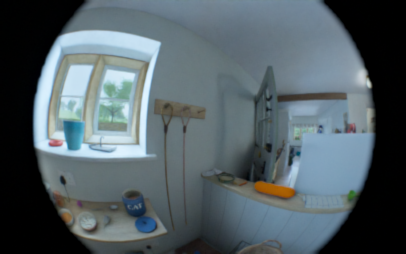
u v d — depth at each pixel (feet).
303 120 14.431
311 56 1.964
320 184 0.999
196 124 2.506
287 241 0.621
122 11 0.872
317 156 1.231
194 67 2.443
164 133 1.967
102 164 1.117
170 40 1.927
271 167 2.235
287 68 3.423
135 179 1.511
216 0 1.203
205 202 2.521
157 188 1.791
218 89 3.062
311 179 1.226
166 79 1.963
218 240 1.925
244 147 4.241
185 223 2.172
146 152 1.709
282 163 8.100
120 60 1.953
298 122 15.273
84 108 1.360
